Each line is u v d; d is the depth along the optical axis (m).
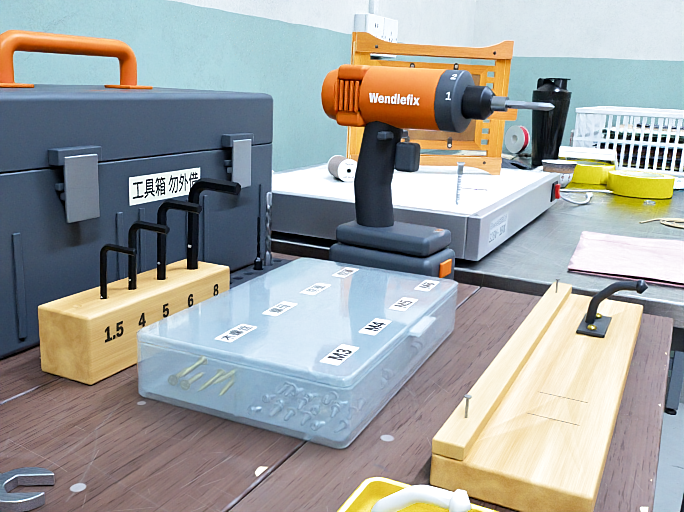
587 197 1.278
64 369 0.449
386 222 0.651
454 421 0.359
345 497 0.336
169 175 0.594
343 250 0.650
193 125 0.617
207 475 0.349
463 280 0.765
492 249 0.826
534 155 1.812
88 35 0.882
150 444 0.376
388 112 0.612
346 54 1.525
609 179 1.383
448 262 0.638
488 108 0.583
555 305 0.560
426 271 0.612
